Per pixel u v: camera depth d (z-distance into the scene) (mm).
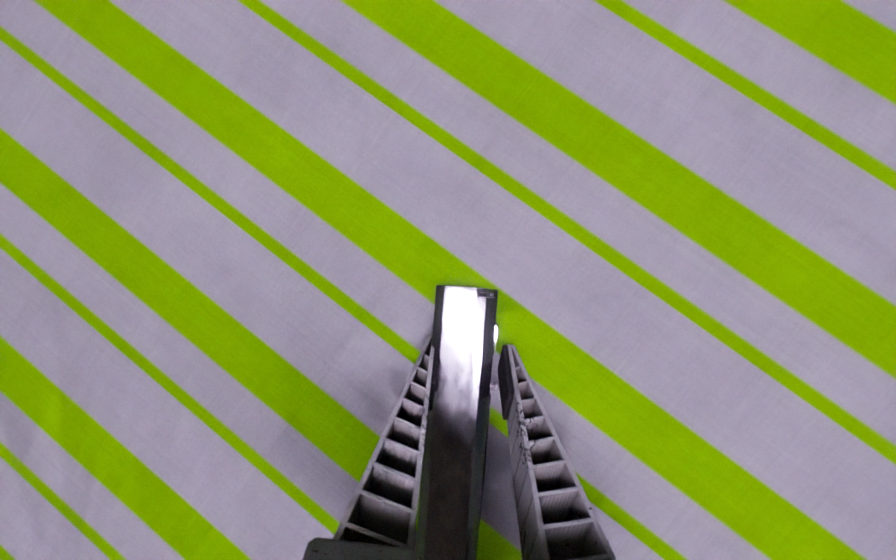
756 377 188
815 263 185
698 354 191
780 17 187
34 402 237
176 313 225
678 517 192
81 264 233
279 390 218
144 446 228
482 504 204
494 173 204
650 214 194
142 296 228
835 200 184
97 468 231
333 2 215
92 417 232
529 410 163
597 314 197
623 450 195
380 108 211
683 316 192
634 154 195
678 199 193
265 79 219
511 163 203
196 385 224
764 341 188
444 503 180
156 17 228
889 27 182
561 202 199
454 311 180
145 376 228
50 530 235
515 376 173
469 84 205
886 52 182
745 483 189
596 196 197
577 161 199
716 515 190
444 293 180
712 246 191
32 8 238
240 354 221
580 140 198
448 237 206
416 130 209
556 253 200
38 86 237
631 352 195
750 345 189
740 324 189
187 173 225
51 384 235
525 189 202
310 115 216
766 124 188
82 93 233
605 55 197
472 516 180
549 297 200
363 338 212
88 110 233
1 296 240
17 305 238
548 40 201
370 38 212
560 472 137
